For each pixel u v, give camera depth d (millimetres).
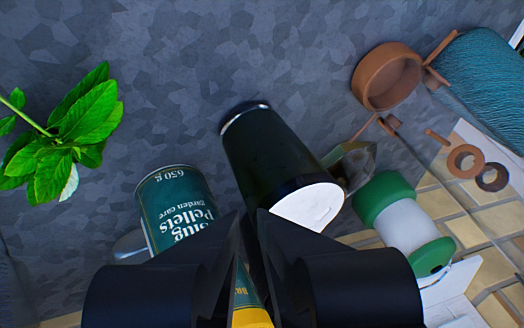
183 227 400
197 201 424
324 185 357
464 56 459
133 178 444
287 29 388
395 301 77
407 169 672
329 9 391
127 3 314
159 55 355
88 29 316
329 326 76
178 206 415
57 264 494
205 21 350
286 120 476
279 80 429
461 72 459
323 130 515
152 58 354
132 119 390
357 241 757
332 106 490
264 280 507
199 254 107
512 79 429
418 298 77
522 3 496
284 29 387
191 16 342
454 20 470
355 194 650
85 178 418
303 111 476
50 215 434
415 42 470
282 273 108
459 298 769
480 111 449
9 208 406
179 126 419
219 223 133
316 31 403
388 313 76
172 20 338
